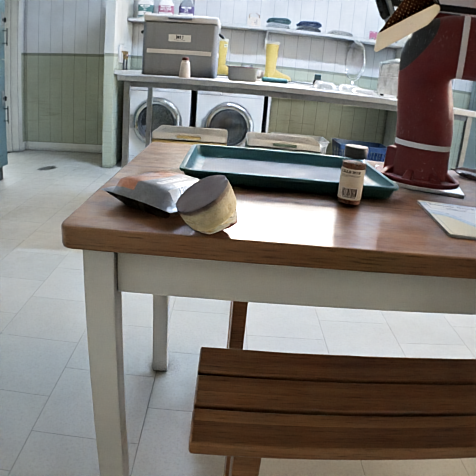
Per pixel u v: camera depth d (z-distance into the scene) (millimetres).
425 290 694
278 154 1156
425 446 664
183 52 2603
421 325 1941
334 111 4762
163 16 2532
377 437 681
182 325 1803
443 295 697
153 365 1509
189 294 695
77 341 1624
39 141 4862
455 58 871
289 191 896
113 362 723
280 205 797
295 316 1945
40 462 1088
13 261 2194
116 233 619
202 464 1151
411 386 809
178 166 1027
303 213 764
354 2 4367
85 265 664
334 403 755
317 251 628
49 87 4659
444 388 806
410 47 933
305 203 824
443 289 694
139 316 1835
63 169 4089
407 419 723
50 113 4757
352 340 1794
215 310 1938
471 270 639
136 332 1723
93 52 4541
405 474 1151
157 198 665
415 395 784
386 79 2738
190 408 1356
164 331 1463
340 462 1188
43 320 1728
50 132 4829
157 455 1165
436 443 670
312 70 4616
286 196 858
